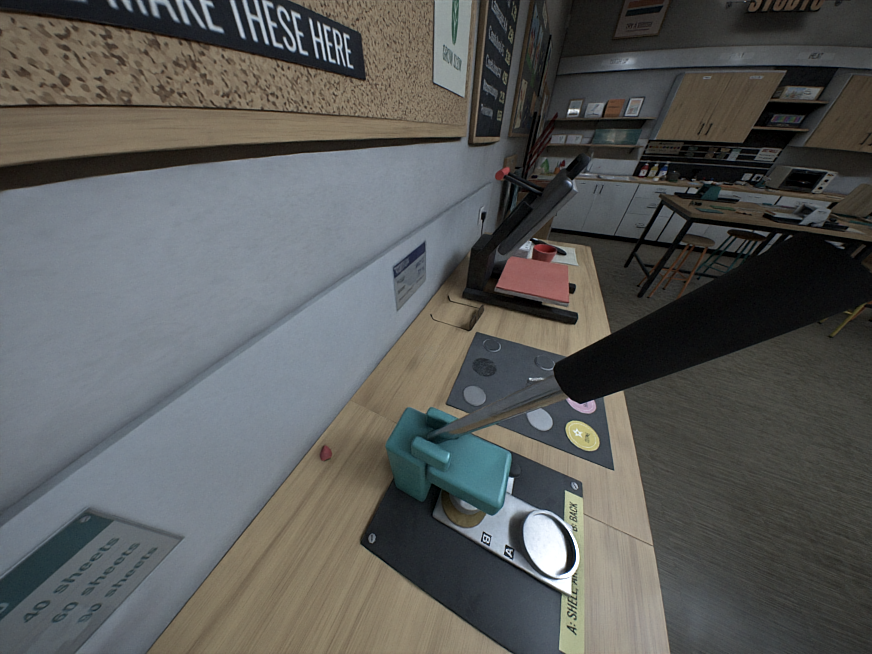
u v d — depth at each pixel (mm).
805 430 1310
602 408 542
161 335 236
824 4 2074
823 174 2542
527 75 1424
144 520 250
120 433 220
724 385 1588
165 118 183
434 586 325
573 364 137
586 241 3817
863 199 1726
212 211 246
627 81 3119
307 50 261
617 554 350
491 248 778
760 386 1567
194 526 305
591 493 415
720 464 1202
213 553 343
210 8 182
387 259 563
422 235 701
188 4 171
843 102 2224
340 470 459
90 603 220
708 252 3378
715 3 2430
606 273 2930
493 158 1292
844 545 905
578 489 411
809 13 2156
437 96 547
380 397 588
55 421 185
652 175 3442
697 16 2544
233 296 290
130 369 221
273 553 364
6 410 161
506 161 1568
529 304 826
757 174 3013
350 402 579
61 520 191
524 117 1728
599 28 2955
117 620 246
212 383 281
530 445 486
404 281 677
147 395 238
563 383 140
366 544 363
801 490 1080
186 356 261
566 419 524
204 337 273
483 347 711
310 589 333
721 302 86
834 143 2408
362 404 573
